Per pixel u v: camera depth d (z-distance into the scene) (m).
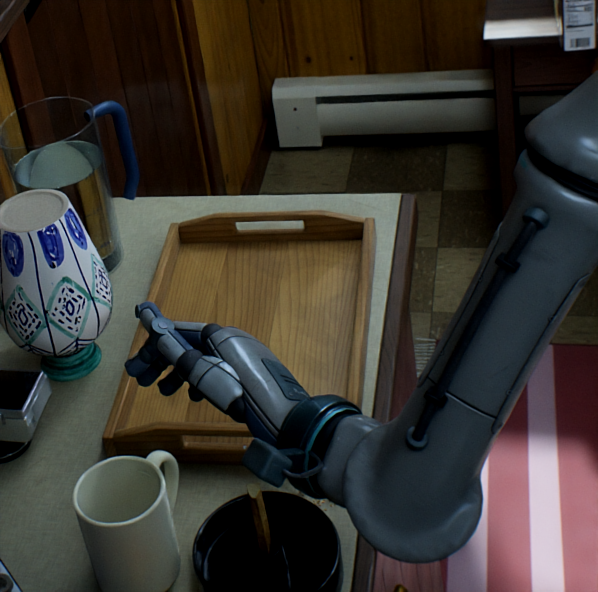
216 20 2.975
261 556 1.103
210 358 0.898
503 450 2.404
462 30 3.186
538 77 2.615
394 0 3.190
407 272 1.455
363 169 3.290
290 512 1.168
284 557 1.114
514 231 0.712
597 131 0.680
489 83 3.179
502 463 2.378
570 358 2.574
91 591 1.154
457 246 2.949
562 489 2.306
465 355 0.739
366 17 3.236
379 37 3.252
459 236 2.979
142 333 1.393
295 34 3.307
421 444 0.755
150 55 2.486
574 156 0.683
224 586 1.121
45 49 1.967
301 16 3.276
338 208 1.580
